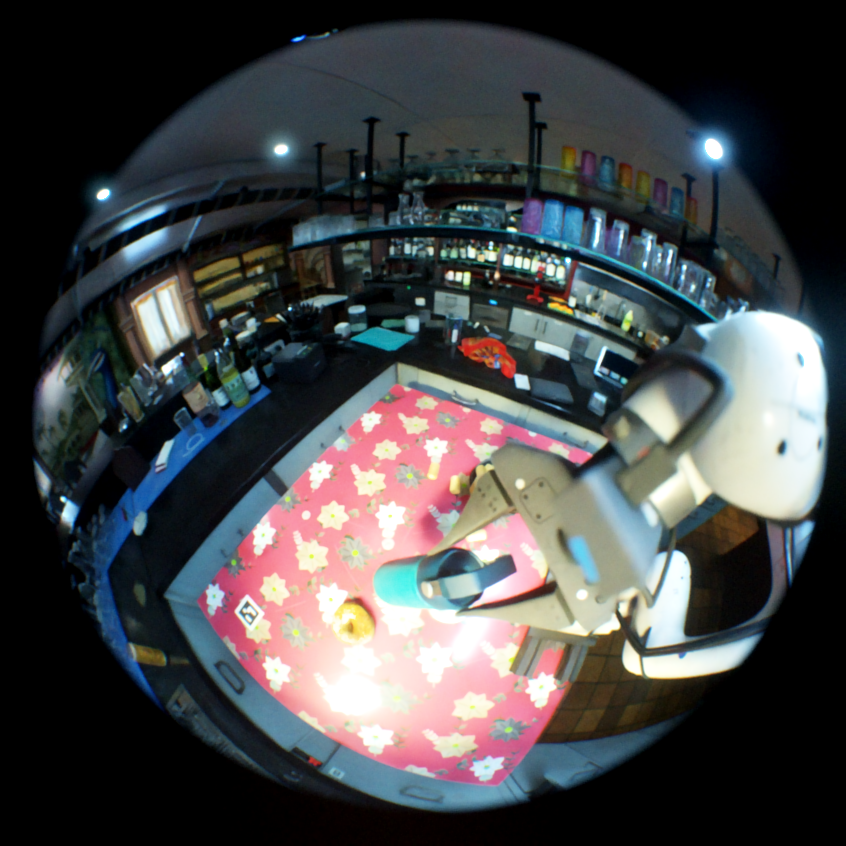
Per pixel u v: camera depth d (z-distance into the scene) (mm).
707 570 616
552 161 767
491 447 680
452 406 816
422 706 180
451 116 463
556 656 240
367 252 6154
